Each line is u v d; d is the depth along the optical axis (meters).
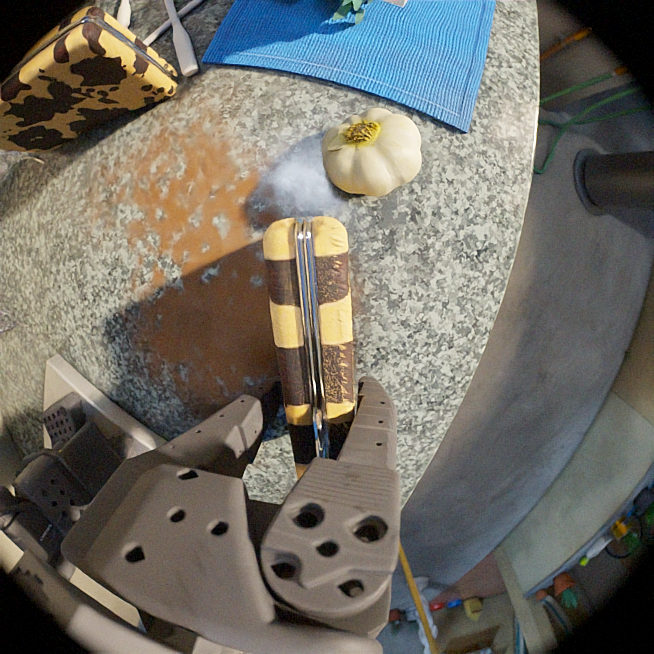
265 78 0.128
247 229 0.159
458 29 0.106
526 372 1.147
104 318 0.177
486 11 0.096
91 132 0.133
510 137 0.134
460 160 0.142
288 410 0.092
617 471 0.941
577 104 0.719
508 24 0.100
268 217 0.156
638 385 0.973
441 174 0.146
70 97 0.080
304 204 0.154
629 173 0.550
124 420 0.194
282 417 0.198
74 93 0.079
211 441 0.076
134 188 0.149
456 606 2.170
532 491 1.454
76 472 0.118
